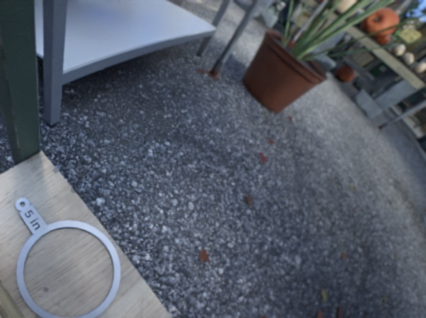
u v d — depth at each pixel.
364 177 0.673
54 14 0.378
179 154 0.699
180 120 0.778
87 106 0.796
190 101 0.833
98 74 0.888
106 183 0.657
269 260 0.525
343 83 1.417
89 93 0.830
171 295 0.512
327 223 0.559
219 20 0.769
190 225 0.590
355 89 1.437
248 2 2.561
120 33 0.660
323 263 0.483
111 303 0.261
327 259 0.489
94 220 0.310
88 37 0.635
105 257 0.287
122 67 0.920
